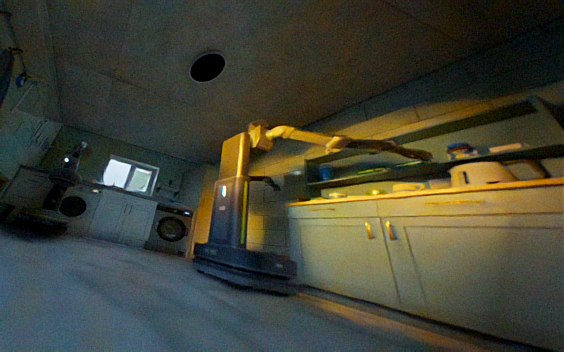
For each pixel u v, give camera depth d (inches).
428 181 45.46
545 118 33.17
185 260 76.84
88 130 125.39
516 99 39.55
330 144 41.70
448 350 22.27
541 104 33.98
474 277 29.59
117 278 23.08
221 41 56.27
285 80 63.90
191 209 97.99
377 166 54.88
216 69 62.78
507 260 27.89
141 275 27.97
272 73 62.49
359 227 43.73
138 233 89.00
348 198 46.88
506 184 29.68
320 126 75.47
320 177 67.61
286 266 35.68
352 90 62.49
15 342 8.11
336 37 49.64
